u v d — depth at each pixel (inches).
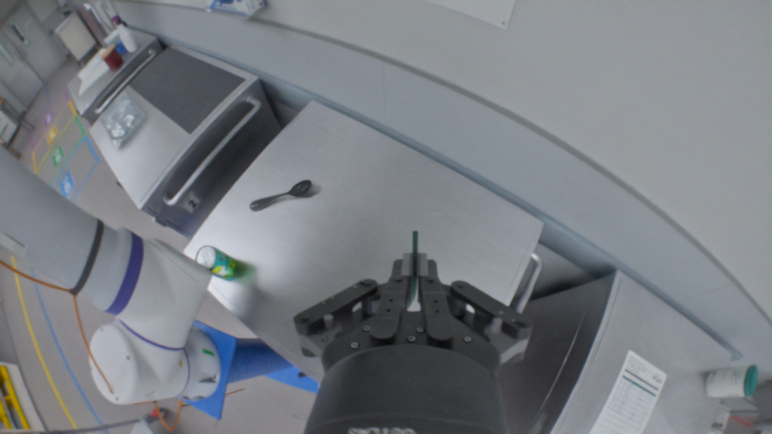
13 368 36.55
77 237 10.52
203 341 22.47
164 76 40.32
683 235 19.85
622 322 24.87
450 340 4.81
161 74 40.68
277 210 29.98
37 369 43.88
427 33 21.83
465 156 32.86
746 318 17.91
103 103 43.64
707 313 23.59
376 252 28.33
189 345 20.67
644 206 21.47
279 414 52.86
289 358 24.24
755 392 20.64
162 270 16.15
